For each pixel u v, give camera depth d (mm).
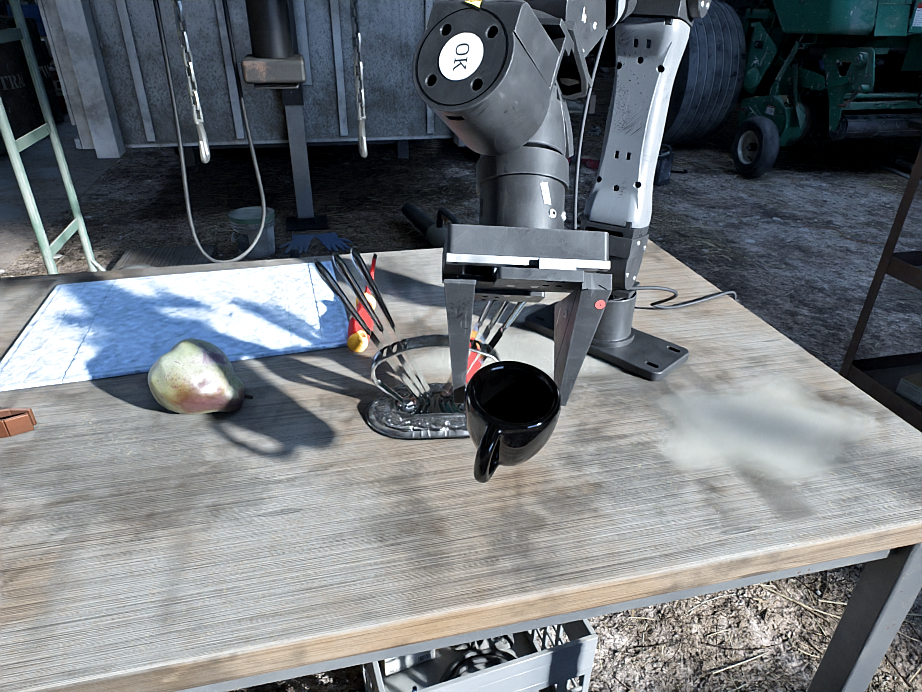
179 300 822
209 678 399
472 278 397
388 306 828
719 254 3156
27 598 426
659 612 1319
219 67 3049
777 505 515
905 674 1208
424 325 783
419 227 3206
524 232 383
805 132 4485
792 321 2517
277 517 495
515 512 504
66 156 4702
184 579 442
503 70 324
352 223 3476
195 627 409
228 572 448
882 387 1775
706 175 4543
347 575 447
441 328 777
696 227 3510
